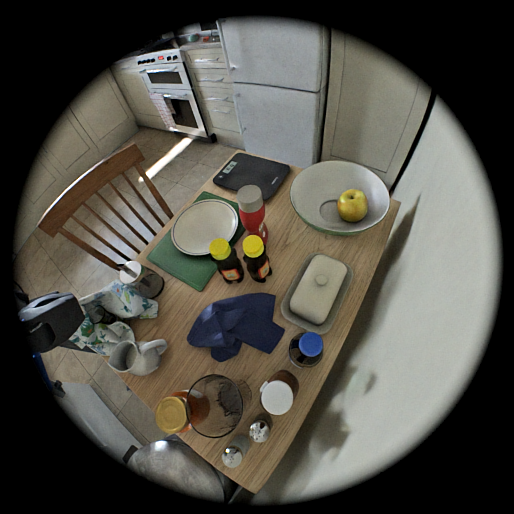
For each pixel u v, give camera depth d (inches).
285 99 47.39
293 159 61.41
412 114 38.26
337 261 18.45
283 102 48.31
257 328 18.82
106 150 91.03
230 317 18.66
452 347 5.61
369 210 21.49
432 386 5.57
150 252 24.20
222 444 15.00
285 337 18.28
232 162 28.99
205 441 15.22
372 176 21.54
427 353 6.88
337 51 36.15
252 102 52.69
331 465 8.73
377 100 40.49
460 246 7.95
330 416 13.78
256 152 67.17
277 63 41.01
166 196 72.15
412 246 15.59
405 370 7.80
